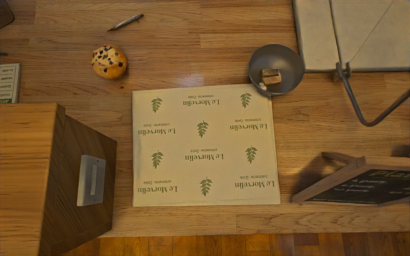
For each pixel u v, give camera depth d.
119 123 0.580
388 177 0.346
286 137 0.571
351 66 0.581
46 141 0.315
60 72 0.611
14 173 0.306
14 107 0.327
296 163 0.557
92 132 0.437
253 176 0.541
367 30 0.604
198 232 0.522
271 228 0.524
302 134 0.573
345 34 0.602
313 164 0.556
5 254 0.284
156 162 0.549
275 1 0.660
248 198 0.530
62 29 0.641
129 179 0.549
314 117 0.582
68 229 0.351
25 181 0.303
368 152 0.562
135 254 1.353
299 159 0.559
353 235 1.375
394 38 0.599
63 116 0.344
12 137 0.317
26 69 0.614
